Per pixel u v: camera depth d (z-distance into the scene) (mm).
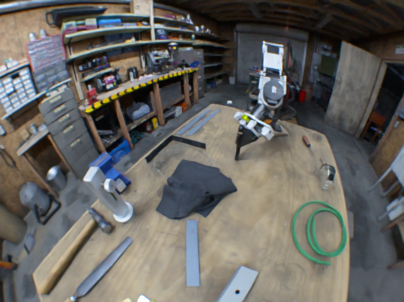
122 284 162
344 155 1560
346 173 1264
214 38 3704
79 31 754
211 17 3219
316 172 388
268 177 394
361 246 511
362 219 709
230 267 211
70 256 164
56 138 901
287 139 549
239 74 4886
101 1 765
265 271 192
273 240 246
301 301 114
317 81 3247
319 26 1708
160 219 304
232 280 167
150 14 1430
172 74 1982
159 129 2236
